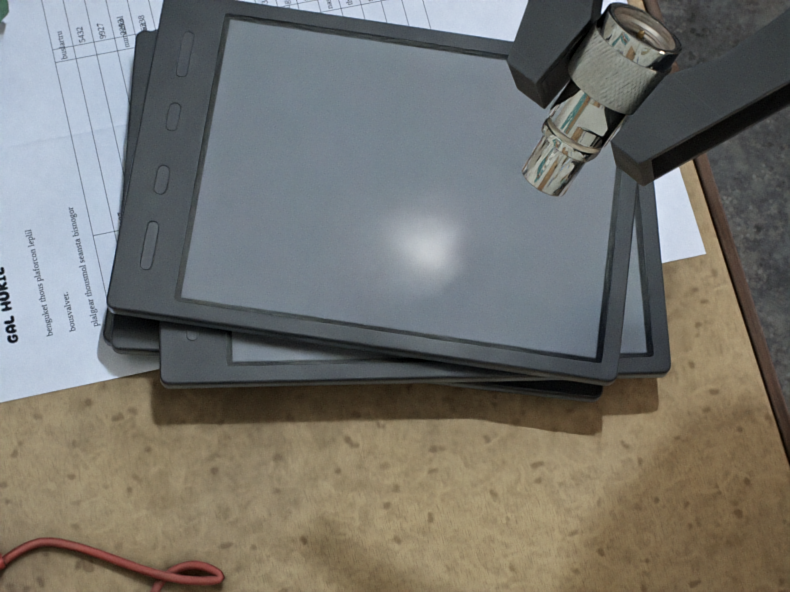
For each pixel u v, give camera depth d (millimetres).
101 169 837
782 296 1717
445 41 829
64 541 783
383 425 810
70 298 819
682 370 825
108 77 850
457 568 794
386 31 828
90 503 793
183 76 817
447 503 802
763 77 475
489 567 794
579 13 484
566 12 485
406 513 799
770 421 820
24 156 837
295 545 793
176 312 785
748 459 815
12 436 799
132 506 794
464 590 791
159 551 789
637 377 802
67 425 802
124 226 795
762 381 827
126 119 844
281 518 796
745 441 817
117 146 840
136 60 835
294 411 810
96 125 843
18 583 781
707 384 824
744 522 806
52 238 826
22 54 851
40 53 852
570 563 797
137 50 837
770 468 814
